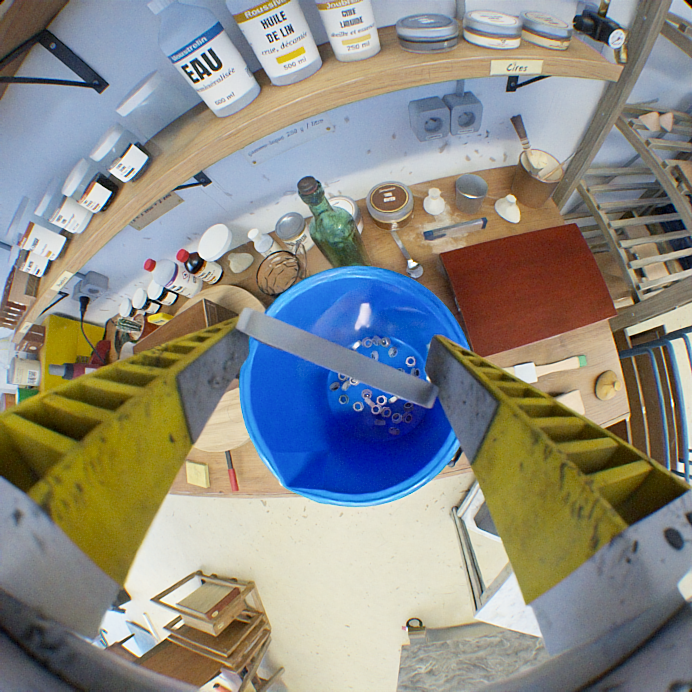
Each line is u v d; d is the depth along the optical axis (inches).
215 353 3.02
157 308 29.29
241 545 57.12
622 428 28.25
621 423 28.50
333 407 21.60
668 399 23.31
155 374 2.11
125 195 11.88
